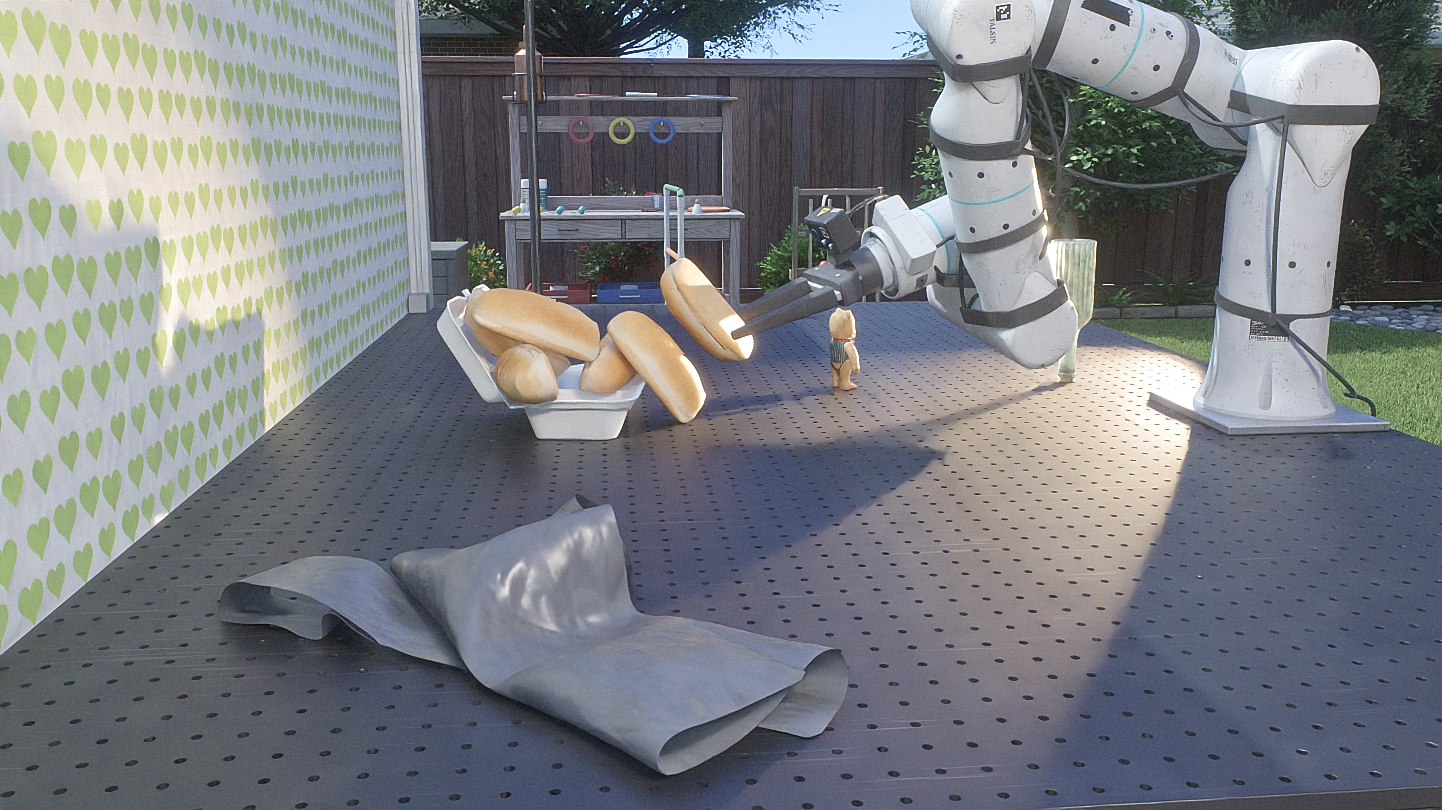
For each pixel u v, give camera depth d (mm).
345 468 1177
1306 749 628
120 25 949
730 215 7141
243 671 721
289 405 1426
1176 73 1316
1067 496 1083
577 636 748
